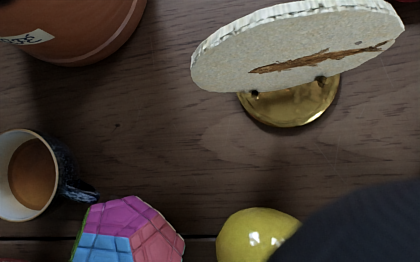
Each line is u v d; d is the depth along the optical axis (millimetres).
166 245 270
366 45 206
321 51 205
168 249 271
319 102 288
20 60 350
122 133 327
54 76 342
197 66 201
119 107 328
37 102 345
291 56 206
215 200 309
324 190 292
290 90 293
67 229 335
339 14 167
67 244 335
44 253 339
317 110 288
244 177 305
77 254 256
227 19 311
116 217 268
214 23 313
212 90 242
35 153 312
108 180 329
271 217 257
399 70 283
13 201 311
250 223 254
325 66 228
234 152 307
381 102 285
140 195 322
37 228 341
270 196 300
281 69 222
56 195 281
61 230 336
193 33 317
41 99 344
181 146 316
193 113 315
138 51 326
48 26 254
